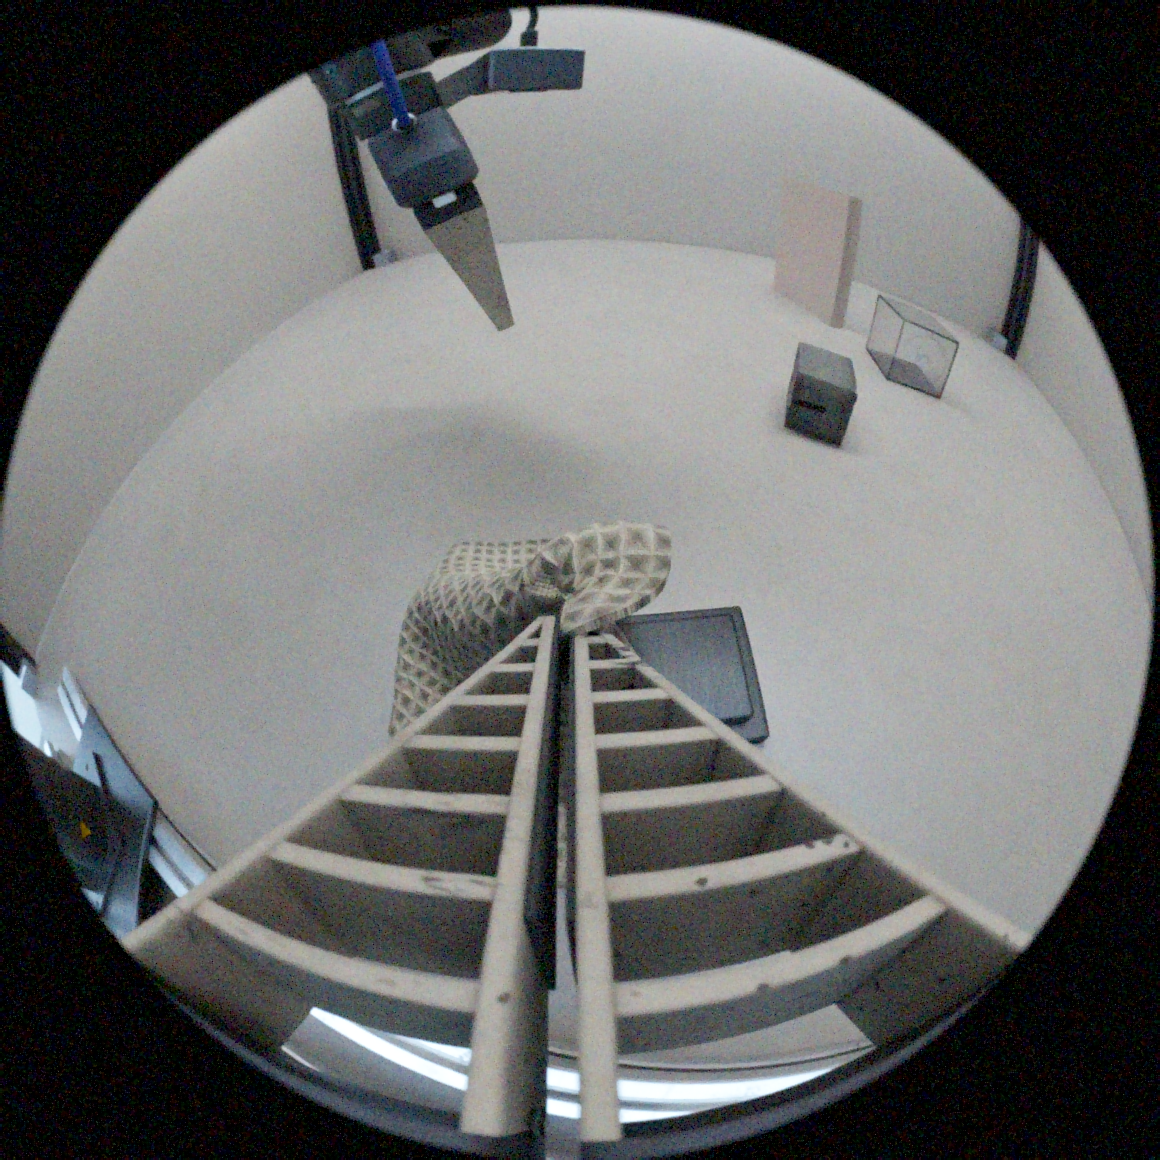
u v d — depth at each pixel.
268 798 0.164
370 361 0.411
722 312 0.420
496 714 0.068
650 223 0.633
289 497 0.288
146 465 0.400
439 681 0.186
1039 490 0.248
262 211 0.428
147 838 0.111
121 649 0.219
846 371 0.254
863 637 0.192
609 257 0.581
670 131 0.446
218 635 0.221
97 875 0.077
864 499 0.245
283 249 0.536
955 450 0.276
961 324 0.521
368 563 0.242
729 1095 0.058
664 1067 0.082
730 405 0.305
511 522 0.250
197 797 0.159
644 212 0.615
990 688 0.162
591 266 0.548
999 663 0.169
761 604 0.209
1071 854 0.075
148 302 0.306
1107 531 0.210
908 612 0.197
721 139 0.432
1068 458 0.286
